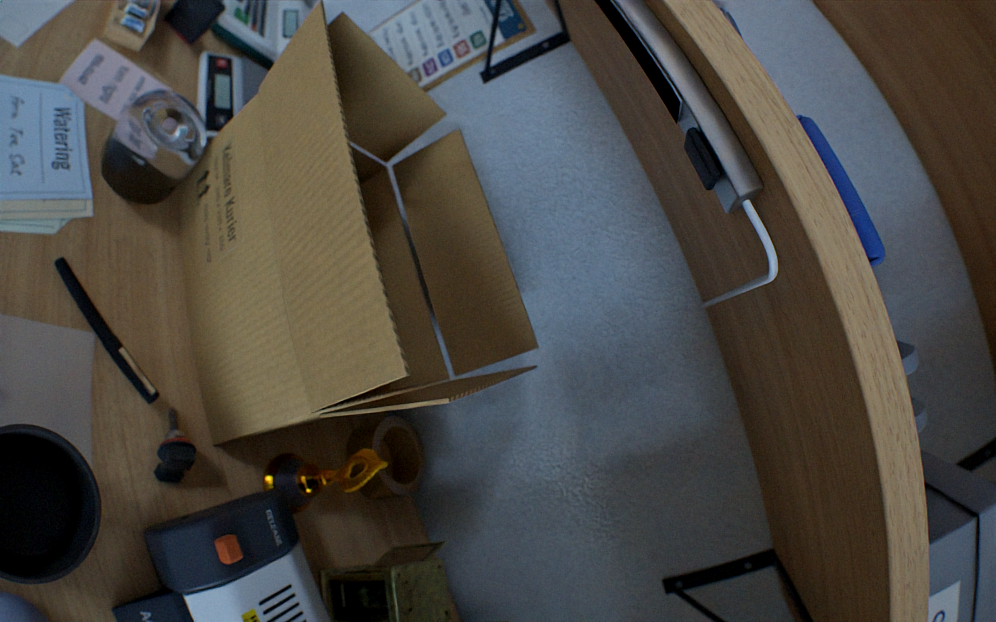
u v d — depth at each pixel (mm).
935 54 209
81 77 224
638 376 434
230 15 405
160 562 183
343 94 342
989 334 255
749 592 359
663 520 409
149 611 164
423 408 534
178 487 241
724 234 245
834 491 164
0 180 152
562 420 464
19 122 165
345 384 208
